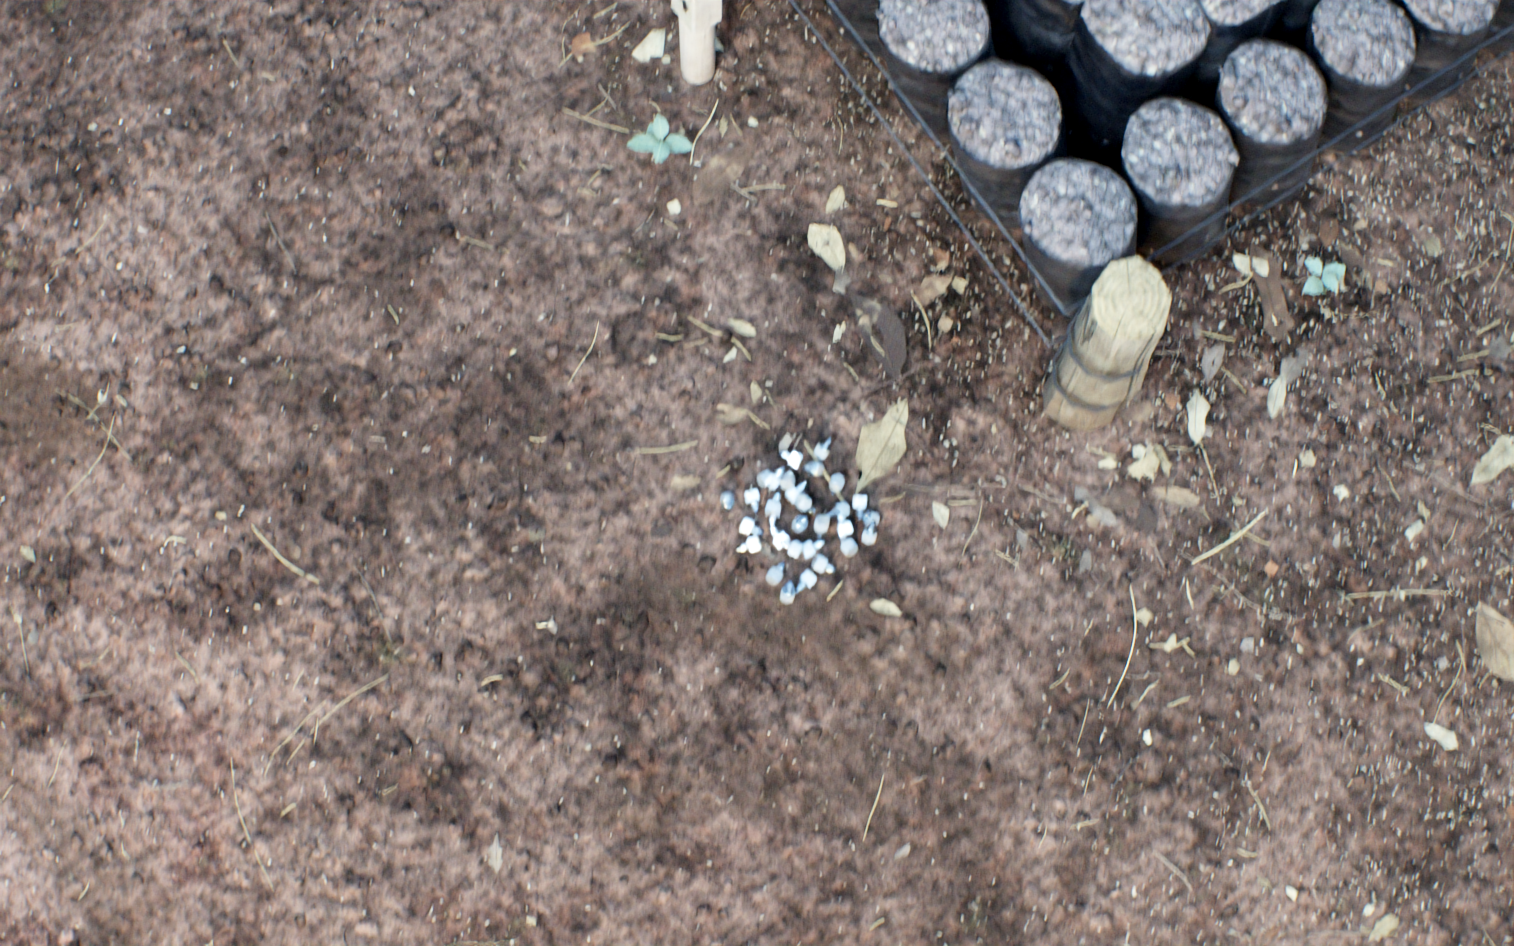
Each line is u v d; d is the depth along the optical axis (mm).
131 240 1667
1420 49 1603
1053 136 1510
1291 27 1636
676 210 1684
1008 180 1534
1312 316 1671
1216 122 1514
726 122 1705
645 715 1578
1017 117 1511
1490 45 1715
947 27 1524
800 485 1620
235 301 1658
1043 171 1505
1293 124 1514
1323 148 1554
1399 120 1644
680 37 1656
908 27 1525
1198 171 1505
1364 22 1535
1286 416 1651
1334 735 1582
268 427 1631
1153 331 1432
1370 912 1550
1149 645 1600
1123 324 1431
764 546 1616
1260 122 1516
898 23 1526
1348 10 1542
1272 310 1673
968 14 1531
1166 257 1655
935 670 1591
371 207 1679
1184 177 1504
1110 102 1581
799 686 1584
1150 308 1428
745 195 1689
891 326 1663
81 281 1658
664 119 1656
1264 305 1674
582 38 1721
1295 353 1663
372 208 1679
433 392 1641
